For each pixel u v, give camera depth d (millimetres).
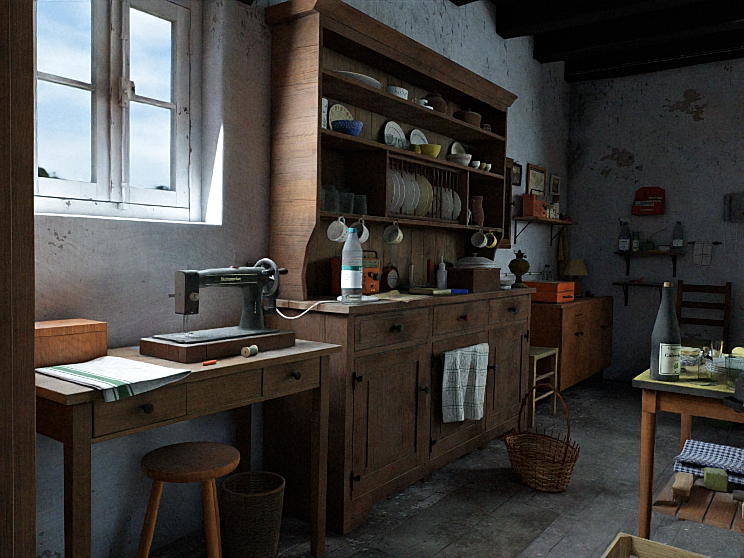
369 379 2425
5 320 1240
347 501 2332
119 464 2043
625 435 3700
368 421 2424
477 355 3017
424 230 3511
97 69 2048
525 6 4070
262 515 2253
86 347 1746
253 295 2074
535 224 4914
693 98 4882
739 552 2257
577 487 2856
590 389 4948
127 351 1943
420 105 2966
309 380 2076
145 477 2127
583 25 4508
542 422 3947
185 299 1856
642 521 1942
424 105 3124
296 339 2275
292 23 2436
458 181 3430
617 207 5246
